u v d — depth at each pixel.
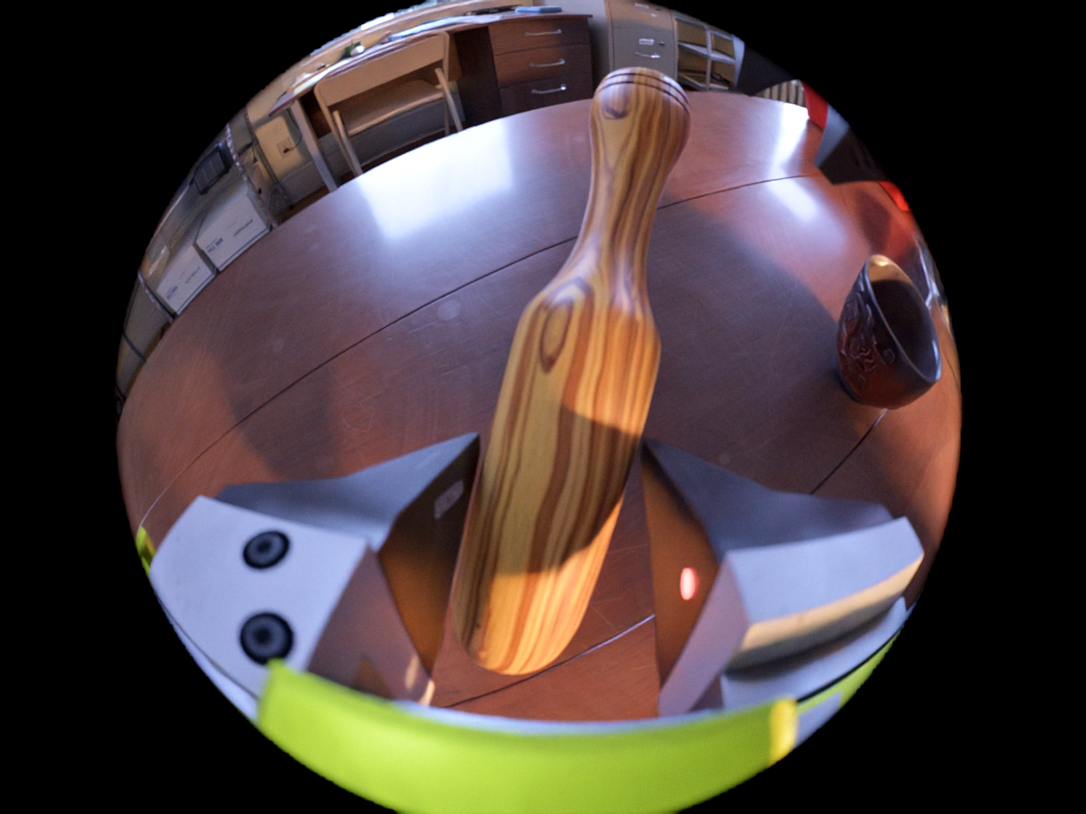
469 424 0.186
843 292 0.200
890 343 0.113
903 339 0.147
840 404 0.173
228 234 1.090
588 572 0.090
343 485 0.062
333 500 0.055
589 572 0.091
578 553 0.087
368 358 0.205
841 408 0.172
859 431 0.165
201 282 1.159
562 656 0.144
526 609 0.084
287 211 1.529
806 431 0.170
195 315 0.250
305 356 0.211
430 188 0.259
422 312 0.213
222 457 0.191
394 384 0.197
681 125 0.099
